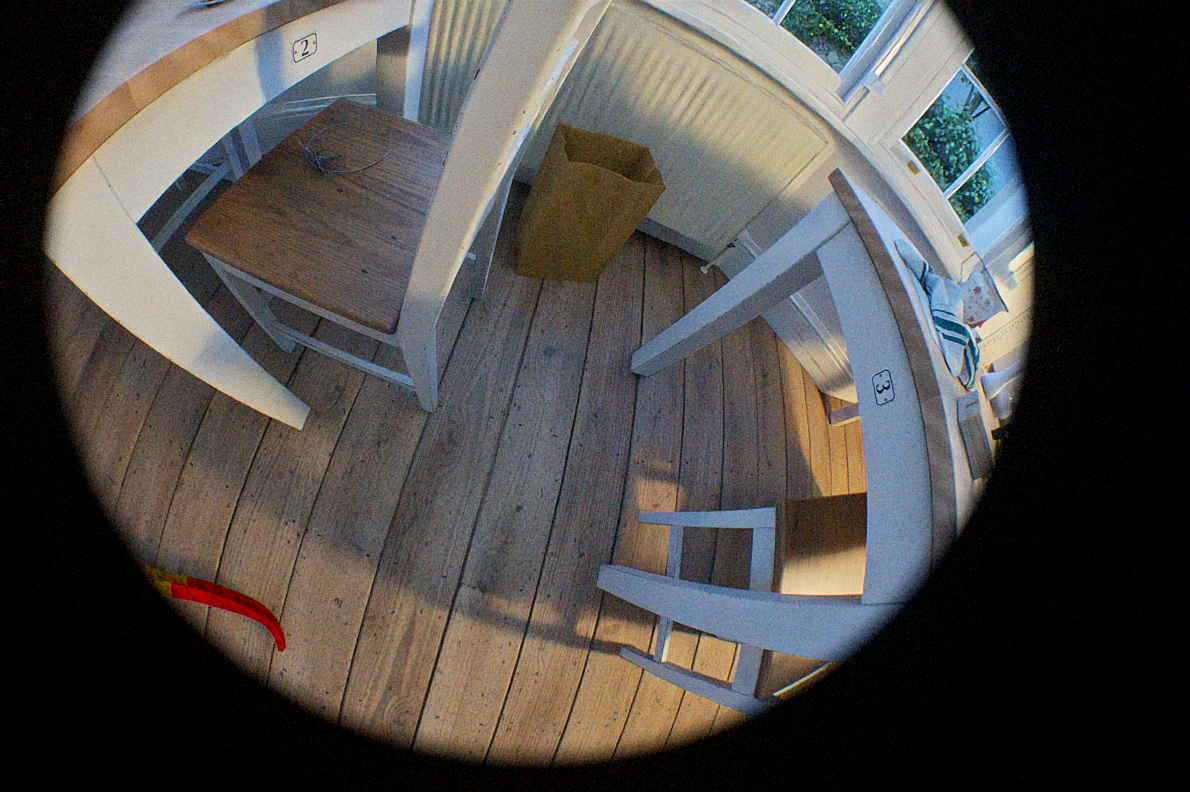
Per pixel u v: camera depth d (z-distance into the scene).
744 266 1.269
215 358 0.301
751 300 0.588
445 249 0.236
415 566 0.537
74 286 0.448
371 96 1.016
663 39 0.675
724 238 1.126
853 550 0.343
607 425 0.852
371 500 0.591
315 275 0.373
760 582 0.338
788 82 0.683
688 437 0.894
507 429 0.776
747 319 0.638
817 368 1.159
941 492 0.129
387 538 0.560
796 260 0.484
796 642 0.170
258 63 0.227
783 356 1.211
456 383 0.801
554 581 0.592
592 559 0.641
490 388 0.820
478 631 0.481
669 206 1.081
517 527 0.649
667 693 0.419
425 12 0.479
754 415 1.005
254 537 0.441
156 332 0.198
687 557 0.684
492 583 0.559
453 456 0.703
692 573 0.657
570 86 0.844
